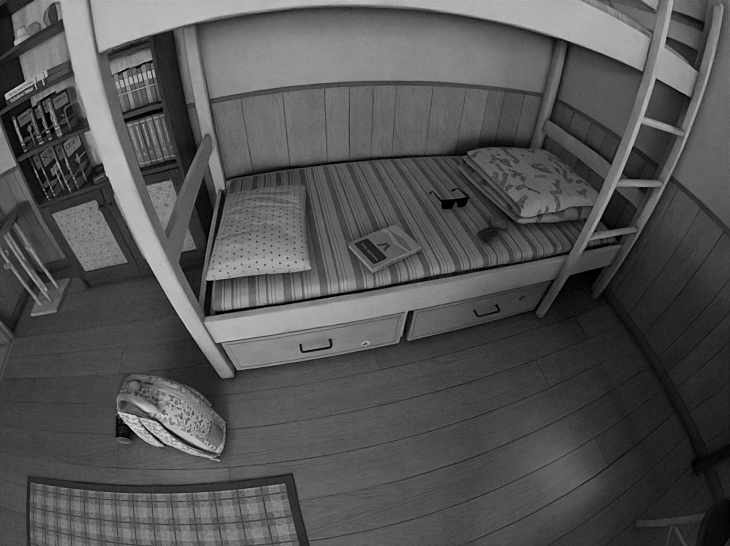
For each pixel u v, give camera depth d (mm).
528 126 1843
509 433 1099
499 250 1226
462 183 1578
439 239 1264
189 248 1593
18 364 1109
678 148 874
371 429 1132
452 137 1812
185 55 1141
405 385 1264
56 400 1034
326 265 1146
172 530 773
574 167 1676
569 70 1465
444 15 1271
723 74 562
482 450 1059
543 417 1134
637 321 1353
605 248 1326
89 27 336
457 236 1277
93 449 925
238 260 1032
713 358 852
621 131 1255
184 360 1293
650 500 772
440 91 1585
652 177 1135
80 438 941
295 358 1271
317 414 1169
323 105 1518
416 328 1319
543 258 1305
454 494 946
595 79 1304
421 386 1260
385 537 843
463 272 1221
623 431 1032
